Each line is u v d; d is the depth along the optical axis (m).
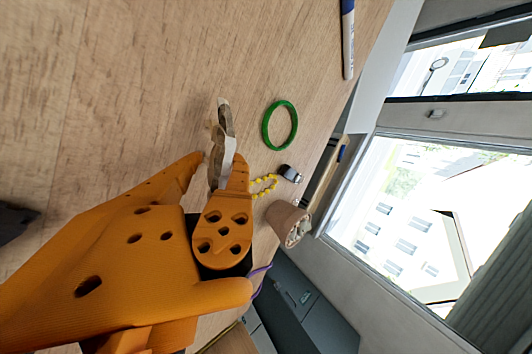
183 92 0.098
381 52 0.647
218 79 0.109
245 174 0.088
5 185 0.066
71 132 0.073
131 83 0.080
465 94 1.216
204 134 0.118
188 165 0.089
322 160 2.048
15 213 0.067
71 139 0.073
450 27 1.407
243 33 0.109
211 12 0.092
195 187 0.131
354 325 1.439
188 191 0.128
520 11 1.137
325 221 1.818
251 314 1.521
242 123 0.139
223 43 0.103
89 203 0.087
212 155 0.099
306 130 0.221
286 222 0.193
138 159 0.095
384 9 0.241
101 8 0.065
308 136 0.232
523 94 1.056
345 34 0.184
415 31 1.578
